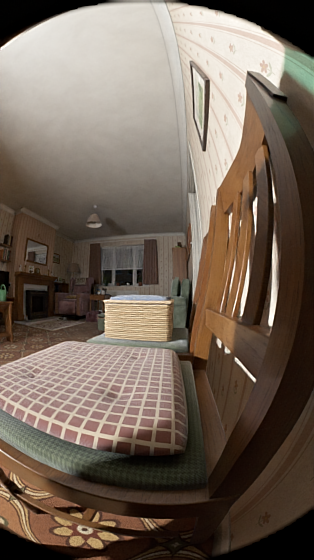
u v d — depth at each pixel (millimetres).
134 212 3651
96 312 3824
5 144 1224
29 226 3255
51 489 73
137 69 659
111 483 86
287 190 83
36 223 3464
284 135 71
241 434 77
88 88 825
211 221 522
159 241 4977
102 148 1729
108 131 1450
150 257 4870
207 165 745
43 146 1495
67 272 5239
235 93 200
